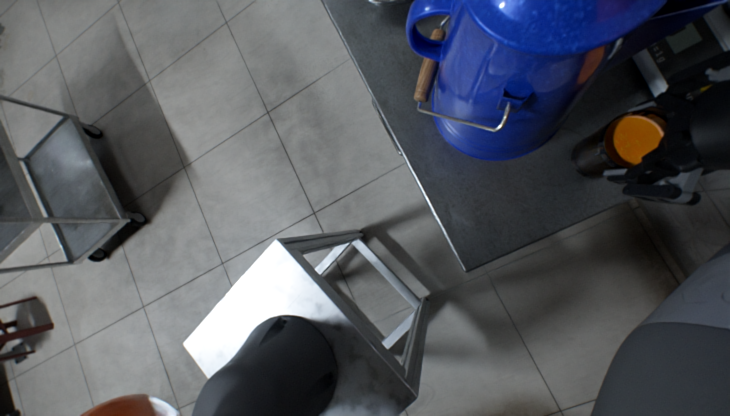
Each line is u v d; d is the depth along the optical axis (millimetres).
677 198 269
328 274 1452
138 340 1722
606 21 199
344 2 535
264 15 1599
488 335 1264
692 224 965
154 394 1679
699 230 950
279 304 695
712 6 218
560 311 1202
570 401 1181
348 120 1458
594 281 1177
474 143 419
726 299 76
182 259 1668
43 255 1940
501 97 274
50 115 1976
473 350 1276
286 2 1569
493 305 1264
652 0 194
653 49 390
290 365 565
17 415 1933
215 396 484
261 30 1600
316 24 1521
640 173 312
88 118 1890
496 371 1251
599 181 426
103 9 1895
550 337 1207
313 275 701
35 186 1740
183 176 1689
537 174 446
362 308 1403
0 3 2150
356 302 1412
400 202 1379
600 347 1163
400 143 500
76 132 1701
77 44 1940
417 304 1206
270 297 702
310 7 1533
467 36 253
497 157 449
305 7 1540
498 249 456
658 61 389
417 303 1207
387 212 1392
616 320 1154
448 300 1309
